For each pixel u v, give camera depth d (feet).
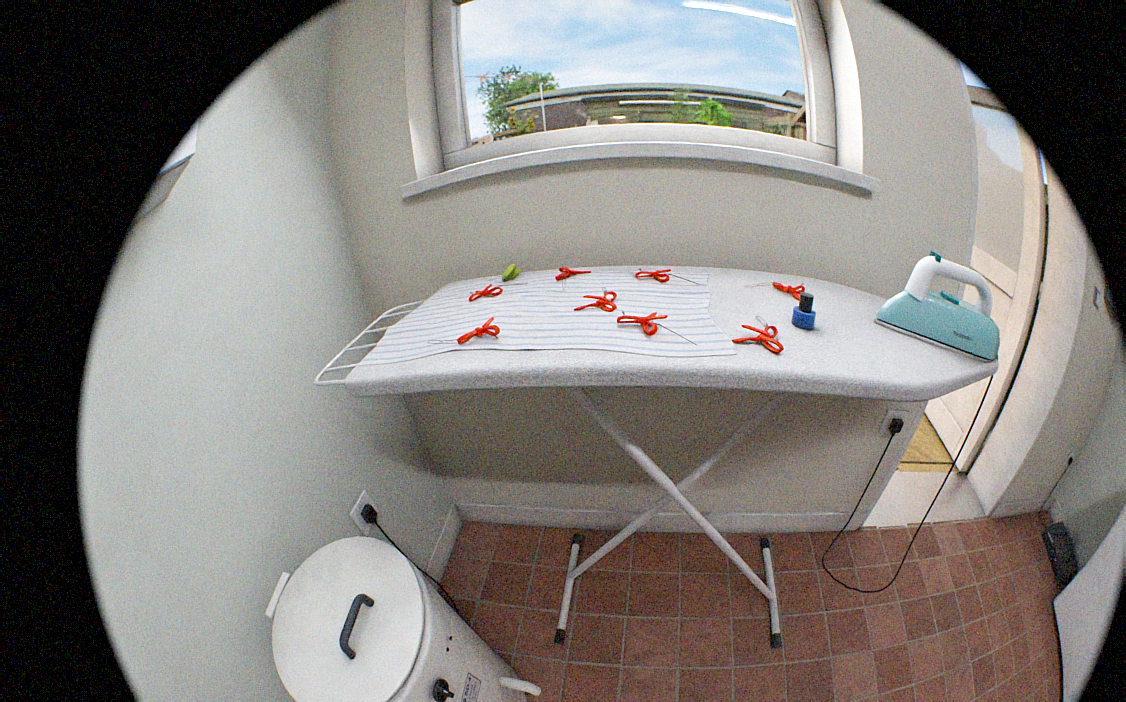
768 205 1.888
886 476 3.339
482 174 1.831
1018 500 3.296
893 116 1.108
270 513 1.731
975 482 3.970
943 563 3.339
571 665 3.205
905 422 2.843
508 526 4.416
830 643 3.040
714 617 3.446
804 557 3.790
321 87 1.038
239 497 1.467
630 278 1.945
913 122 1.061
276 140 0.993
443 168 2.157
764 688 2.848
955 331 1.304
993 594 2.776
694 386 1.302
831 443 3.146
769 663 3.023
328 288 2.098
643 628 3.436
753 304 1.647
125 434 0.541
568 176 1.917
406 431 3.373
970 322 1.242
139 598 0.512
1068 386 1.806
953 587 3.074
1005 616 2.479
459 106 1.802
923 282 1.267
